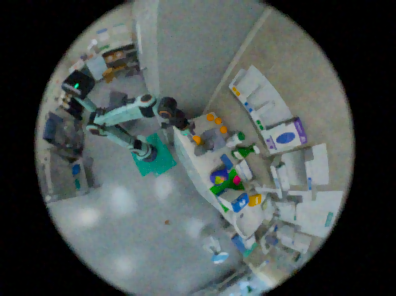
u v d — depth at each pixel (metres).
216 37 0.186
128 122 1.156
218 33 0.166
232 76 0.431
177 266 0.737
